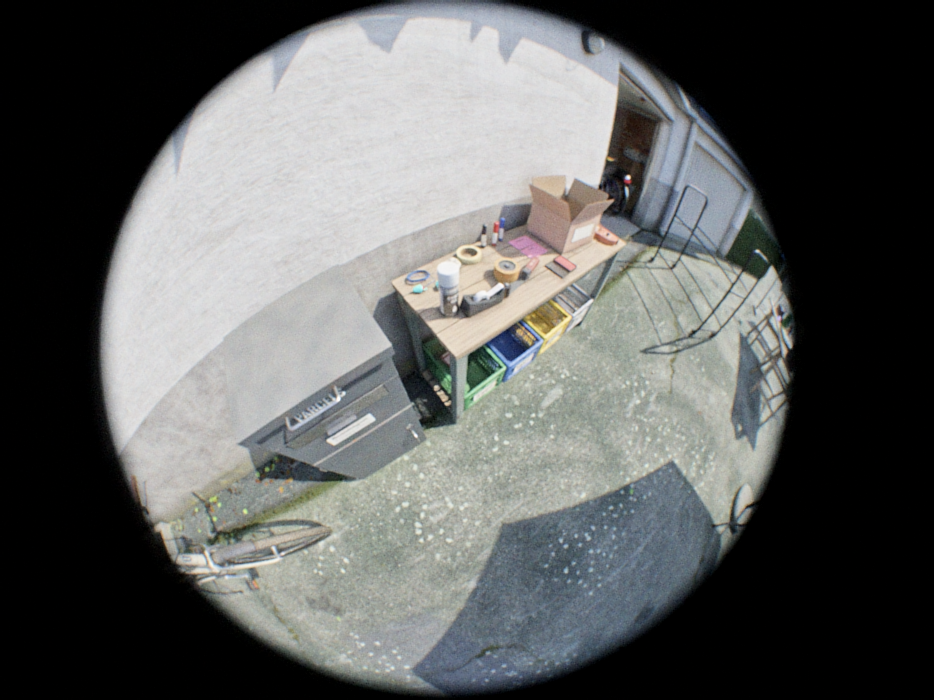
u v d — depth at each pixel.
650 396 1.441
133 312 0.288
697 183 1.941
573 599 0.756
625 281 2.141
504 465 1.294
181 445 0.673
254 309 0.676
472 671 0.480
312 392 0.476
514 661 0.509
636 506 1.031
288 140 0.395
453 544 1.051
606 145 1.083
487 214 1.051
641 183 2.678
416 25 0.245
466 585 0.902
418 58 0.364
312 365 0.510
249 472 1.205
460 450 1.356
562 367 1.625
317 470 1.280
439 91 0.496
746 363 1.457
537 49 0.409
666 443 1.223
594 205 0.830
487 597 0.848
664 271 2.301
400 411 0.860
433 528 1.107
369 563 0.972
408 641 0.655
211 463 0.899
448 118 0.596
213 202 0.363
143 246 0.237
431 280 0.964
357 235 0.764
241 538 0.918
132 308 0.280
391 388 0.709
